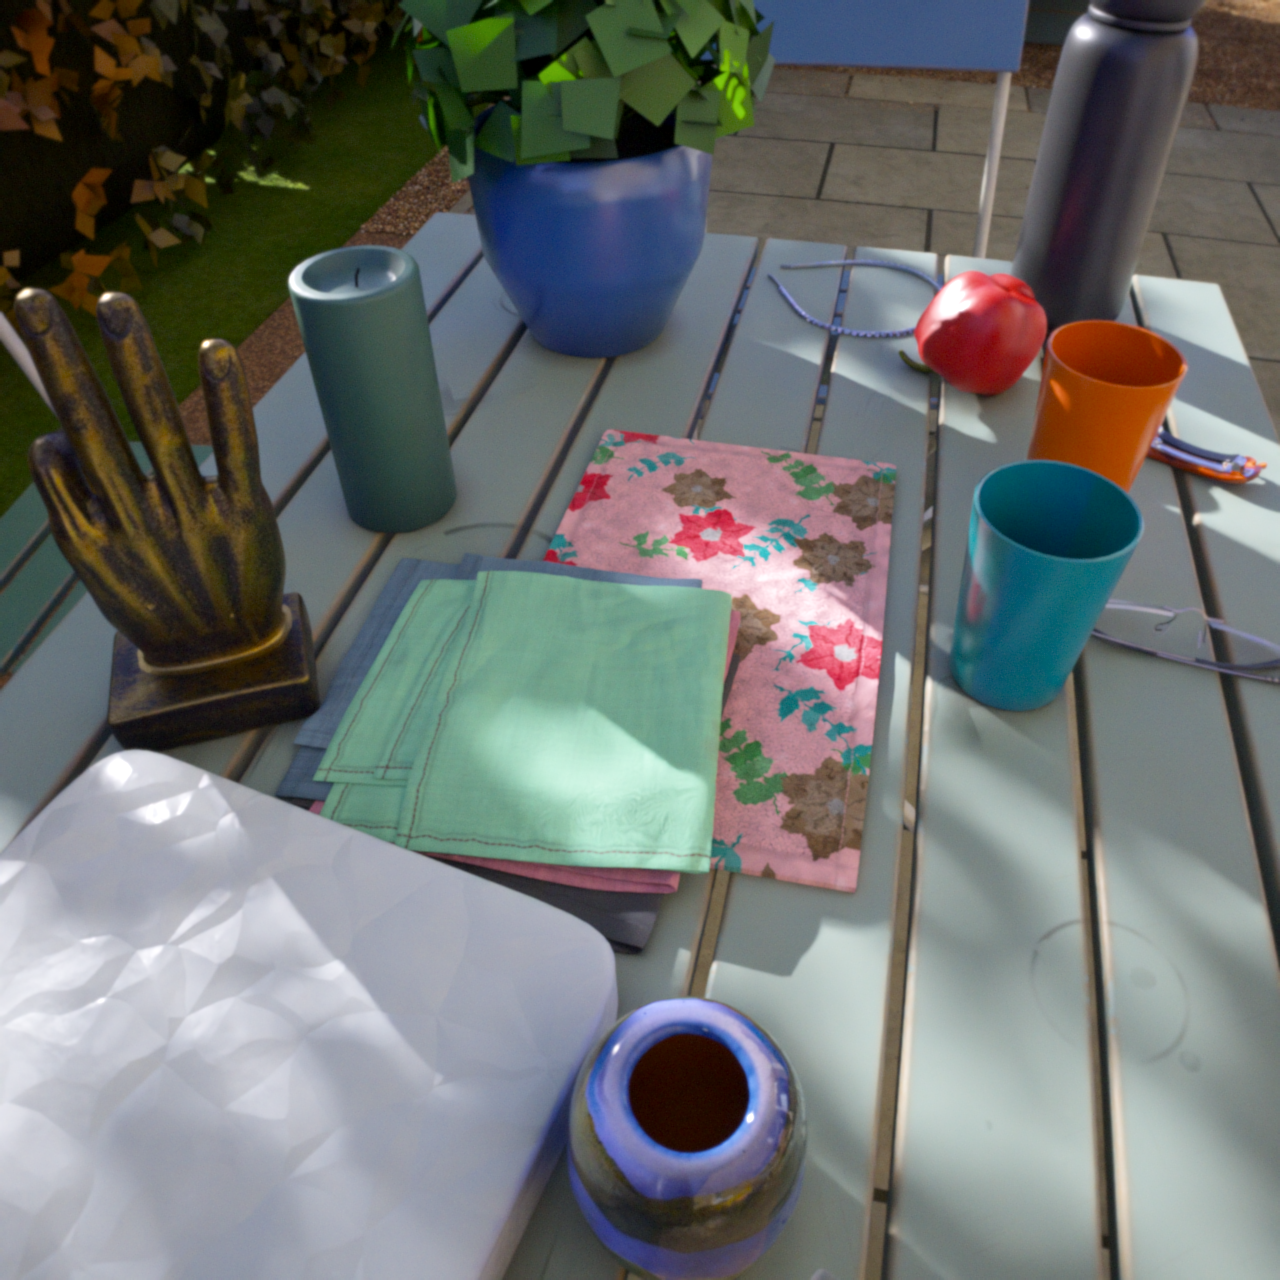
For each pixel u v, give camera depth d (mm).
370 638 542
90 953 378
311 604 567
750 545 591
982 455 660
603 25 553
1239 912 422
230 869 405
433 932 384
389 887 399
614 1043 294
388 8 3429
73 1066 346
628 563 581
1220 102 3420
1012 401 706
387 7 3433
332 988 368
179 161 2350
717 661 489
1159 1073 375
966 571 476
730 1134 354
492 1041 354
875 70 3642
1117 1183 350
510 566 575
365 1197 317
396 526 605
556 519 618
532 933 384
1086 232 702
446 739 470
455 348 767
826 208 2728
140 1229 310
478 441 678
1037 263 738
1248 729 494
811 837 449
